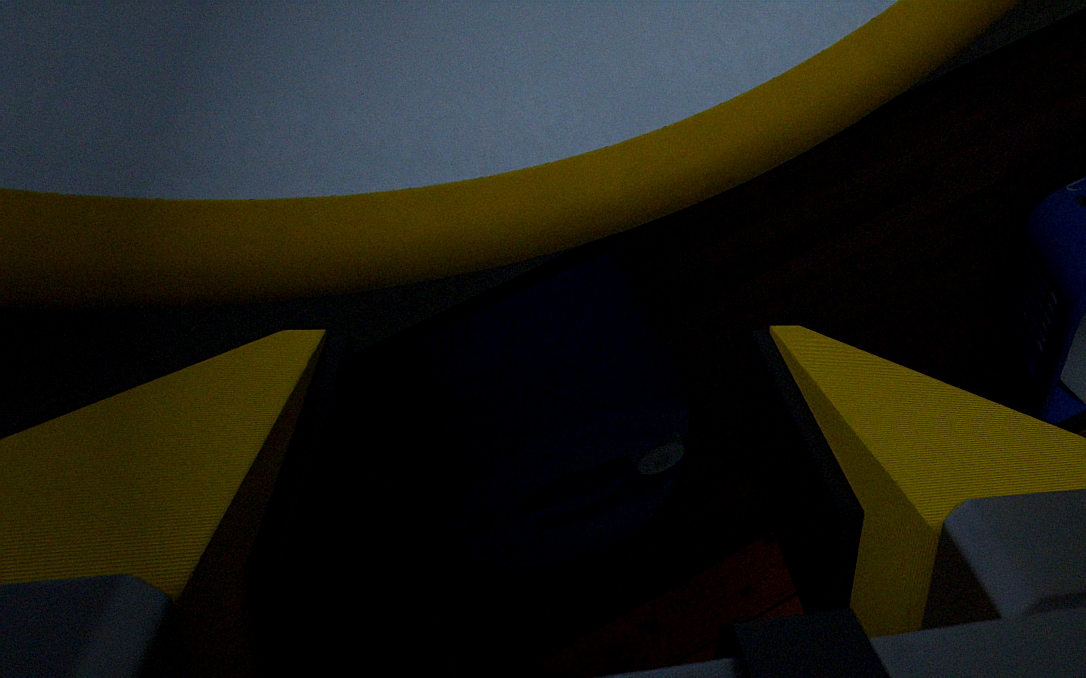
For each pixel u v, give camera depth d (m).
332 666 1.644
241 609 0.056
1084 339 2.133
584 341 0.968
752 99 0.119
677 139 0.117
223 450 0.060
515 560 1.057
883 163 1.474
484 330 0.959
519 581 1.930
